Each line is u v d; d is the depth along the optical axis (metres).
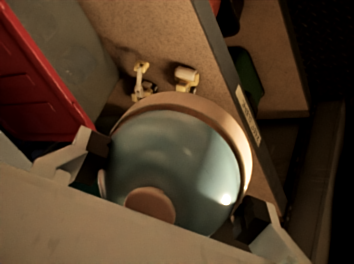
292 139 1.201
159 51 0.708
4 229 0.103
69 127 0.707
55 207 0.116
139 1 0.643
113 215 0.125
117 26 0.702
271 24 1.012
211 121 0.177
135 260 0.116
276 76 1.128
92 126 0.686
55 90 0.632
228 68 0.704
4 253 0.098
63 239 0.109
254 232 0.184
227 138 0.179
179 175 0.159
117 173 0.168
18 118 0.757
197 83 0.713
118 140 0.170
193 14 0.621
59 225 0.112
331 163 1.077
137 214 0.131
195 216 0.165
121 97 0.850
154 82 0.774
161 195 0.158
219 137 0.173
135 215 0.130
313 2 1.063
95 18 0.709
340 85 1.224
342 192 1.187
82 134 0.163
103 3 0.676
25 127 0.773
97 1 0.677
